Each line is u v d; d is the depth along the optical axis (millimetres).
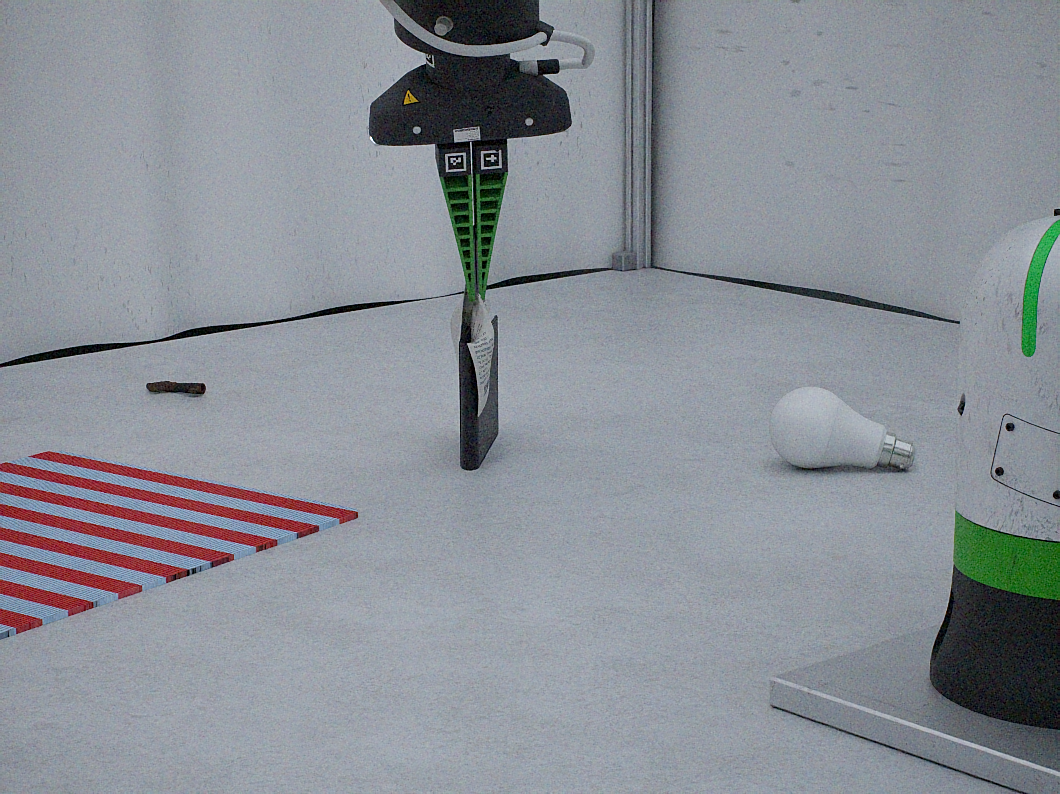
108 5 2299
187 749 1340
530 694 1420
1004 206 2391
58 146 2302
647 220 2725
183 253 2405
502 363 2269
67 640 1517
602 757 1325
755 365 2256
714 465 1913
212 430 2029
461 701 1410
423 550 1697
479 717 1385
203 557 1670
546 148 2679
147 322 2370
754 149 2627
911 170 2483
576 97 2688
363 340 2370
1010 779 1277
